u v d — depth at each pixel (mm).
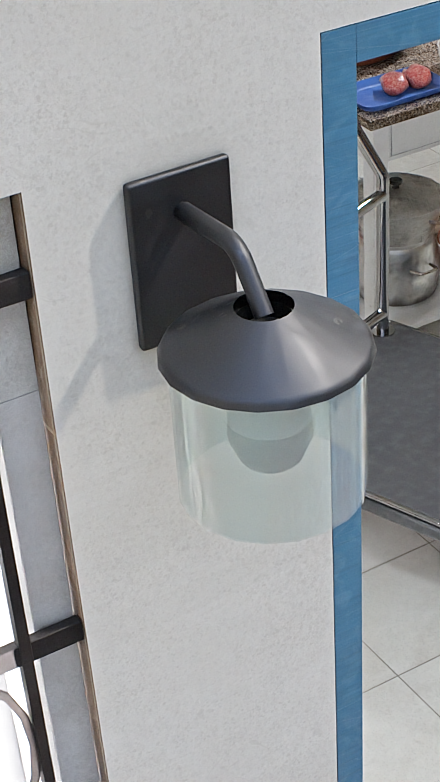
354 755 1509
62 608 1237
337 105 1108
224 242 1021
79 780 1349
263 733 1419
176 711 1342
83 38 977
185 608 1284
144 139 1038
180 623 1290
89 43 981
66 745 1318
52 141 1003
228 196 1087
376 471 3591
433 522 3439
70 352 1095
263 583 1318
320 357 997
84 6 966
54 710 1290
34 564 1199
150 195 1053
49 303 1065
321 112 1104
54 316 1072
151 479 1194
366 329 1038
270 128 1088
